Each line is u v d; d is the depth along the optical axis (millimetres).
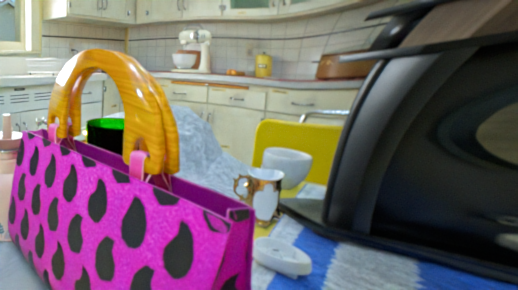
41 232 325
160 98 214
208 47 2462
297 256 326
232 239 170
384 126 358
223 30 2743
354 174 376
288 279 317
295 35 2251
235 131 2256
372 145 364
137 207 213
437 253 378
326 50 2152
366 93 369
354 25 2088
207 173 621
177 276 176
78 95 310
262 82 2010
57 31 2973
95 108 2526
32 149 365
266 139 898
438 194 385
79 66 280
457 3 349
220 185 577
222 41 2770
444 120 371
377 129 362
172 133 210
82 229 264
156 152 206
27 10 2758
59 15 2681
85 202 264
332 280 328
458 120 370
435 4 350
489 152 369
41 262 322
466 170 378
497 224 387
